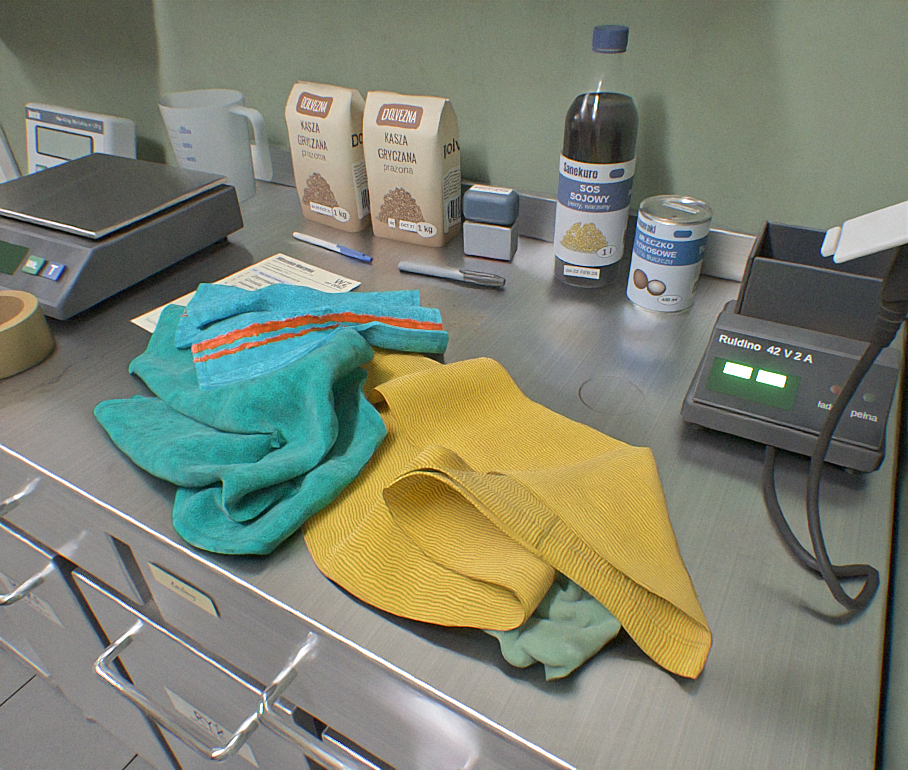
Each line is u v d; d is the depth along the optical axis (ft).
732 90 2.318
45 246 2.419
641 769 1.136
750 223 2.519
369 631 1.359
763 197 2.448
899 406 1.945
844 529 1.558
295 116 2.845
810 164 2.315
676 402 1.960
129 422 1.839
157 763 3.384
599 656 1.306
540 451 1.780
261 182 3.578
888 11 1.999
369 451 1.718
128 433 1.796
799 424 1.690
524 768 1.211
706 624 1.287
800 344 1.764
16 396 2.036
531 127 2.763
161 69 3.682
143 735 3.169
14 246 2.466
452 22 2.701
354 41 2.975
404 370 2.093
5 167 5.006
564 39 2.514
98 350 2.241
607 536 1.422
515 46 2.622
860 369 1.284
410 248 2.864
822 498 1.639
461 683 1.266
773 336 1.793
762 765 1.138
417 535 1.460
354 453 1.719
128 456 1.805
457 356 2.177
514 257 2.775
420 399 1.839
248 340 2.035
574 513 1.456
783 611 1.382
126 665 2.564
